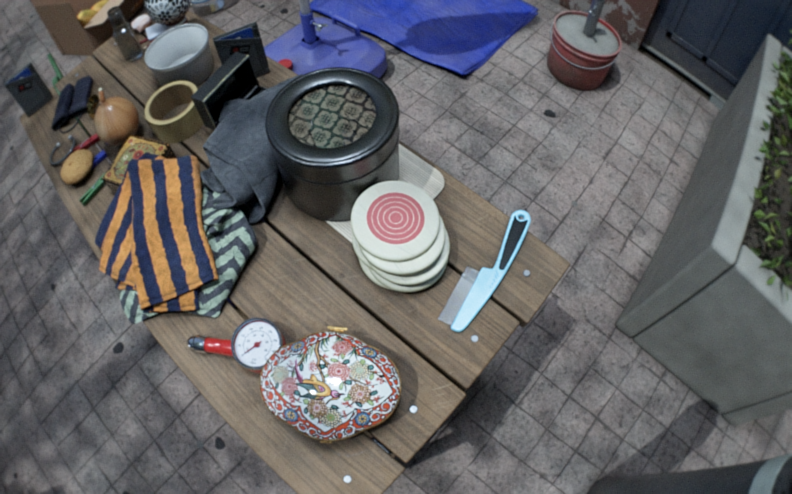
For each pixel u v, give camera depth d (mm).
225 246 575
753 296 723
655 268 1143
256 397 522
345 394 452
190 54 793
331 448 494
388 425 506
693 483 576
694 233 933
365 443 496
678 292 907
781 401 797
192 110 672
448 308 565
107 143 658
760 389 845
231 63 649
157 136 698
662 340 1066
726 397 980
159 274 551
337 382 455
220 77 636
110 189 664
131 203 599
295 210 633
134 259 549
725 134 1161
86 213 646
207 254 555
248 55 654
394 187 560
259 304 575
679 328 980
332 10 1793
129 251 579
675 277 892
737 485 450
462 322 549
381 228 538
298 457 490
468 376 528
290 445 496
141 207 580
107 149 703
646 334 1106
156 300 545
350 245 608
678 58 1659
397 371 484
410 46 1683
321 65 1510
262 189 601
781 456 406
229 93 686
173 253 561
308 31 1448
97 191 660
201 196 592
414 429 503
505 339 546
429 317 562
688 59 1620
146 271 548
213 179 629
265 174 604
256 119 635
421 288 561
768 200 864
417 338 551
